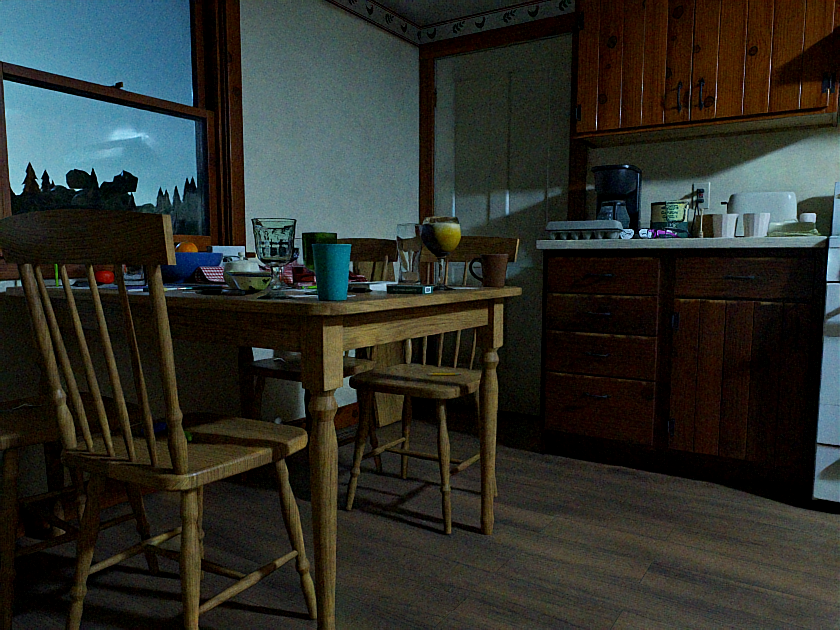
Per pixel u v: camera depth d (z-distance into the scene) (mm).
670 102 2624
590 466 2623
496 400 1924
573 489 2361
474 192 3519
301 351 1287
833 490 2114
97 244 1089
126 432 1214
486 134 3450
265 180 2698
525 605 1569
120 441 1370
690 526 2036
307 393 2630
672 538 1948
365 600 1590
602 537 1954
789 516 2117
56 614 1524
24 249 1200
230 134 2509
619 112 2735
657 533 1983
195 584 1207
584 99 2810
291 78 2789
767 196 2509
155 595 1611
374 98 3282
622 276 2496
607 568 1758
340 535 1963
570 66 3163
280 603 1575
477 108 3466
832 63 2335
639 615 1526
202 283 2118
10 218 1201
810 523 2061
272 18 2678
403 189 3545
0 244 1258
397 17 3405
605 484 2414
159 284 1077
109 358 1172
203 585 1661
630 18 2679
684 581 1688
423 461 2683
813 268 2153
